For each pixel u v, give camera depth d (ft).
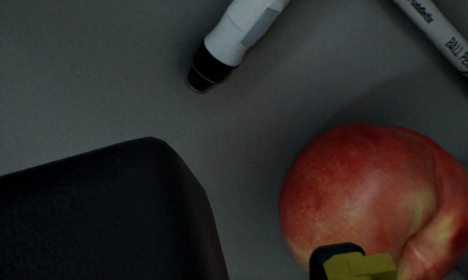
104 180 0.257
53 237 0.254
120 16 1.171
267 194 1.507
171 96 1.290
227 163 1.422
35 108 1.206
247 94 1.349
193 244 0.254
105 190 0.256
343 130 1.355
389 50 1.415
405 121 1.538
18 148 1.235
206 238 0.276
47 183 0.259
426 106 1.536
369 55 1.404
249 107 1.367
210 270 0.263
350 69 1.406
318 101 1.420
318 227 1.301
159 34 1.214
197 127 1.348
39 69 1.170
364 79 1.433
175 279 0.247
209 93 1.316
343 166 1.304
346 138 1.335
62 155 1.274
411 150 1.324
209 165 1.408
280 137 1.435
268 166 1.466
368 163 1.294
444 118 1.576
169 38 1.225
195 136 1.358
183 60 1.259
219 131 1.372
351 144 1.321
